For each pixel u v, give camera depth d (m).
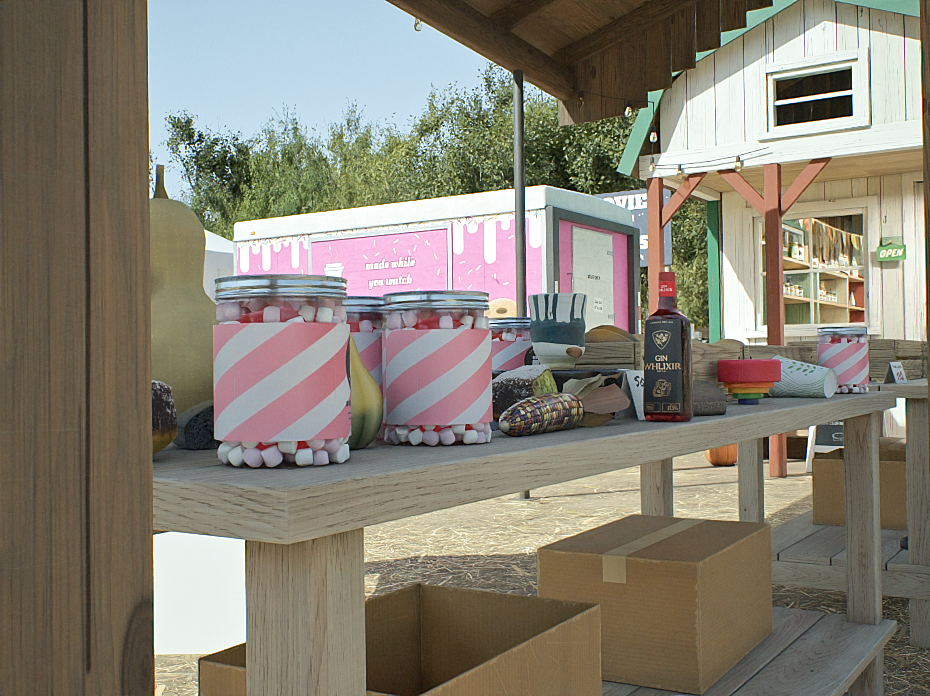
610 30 6.200
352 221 9.810
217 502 0.645
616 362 1.476
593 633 1.394
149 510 0.375
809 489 6.098
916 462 2.741
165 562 2.783
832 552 2.932
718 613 1.778
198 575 2.782
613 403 1.158
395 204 9.546
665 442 1.110
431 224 9.317
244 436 0.720
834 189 7.787
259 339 0.718
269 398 0.717
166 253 1.026
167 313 1.001
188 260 1.041
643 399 1.222
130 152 0.371
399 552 4.244
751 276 8.112
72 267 0.350
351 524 0.662
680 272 18.384
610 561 1.773
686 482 6.542
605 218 9.669
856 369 2.082
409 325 0.905
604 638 1.779
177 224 1.031
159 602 2.781
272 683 0.686
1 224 0.328
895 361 3.174
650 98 7.089
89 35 0.357
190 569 2.782
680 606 1.709
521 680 1.215
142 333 0.374
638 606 1.747
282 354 0.718
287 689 0.679
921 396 2.689
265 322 0.722
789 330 7.927
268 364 0.717
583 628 1.367
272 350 0.717
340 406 0.745
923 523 2.731
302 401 0.722
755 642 1.972
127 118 0.370
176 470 0.729
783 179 7.709
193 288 1.045
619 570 1.765
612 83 6.246
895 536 3.180
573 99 6.389
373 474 0.684
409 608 1.541
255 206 30.302
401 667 1.520
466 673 1.108
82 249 0.353
